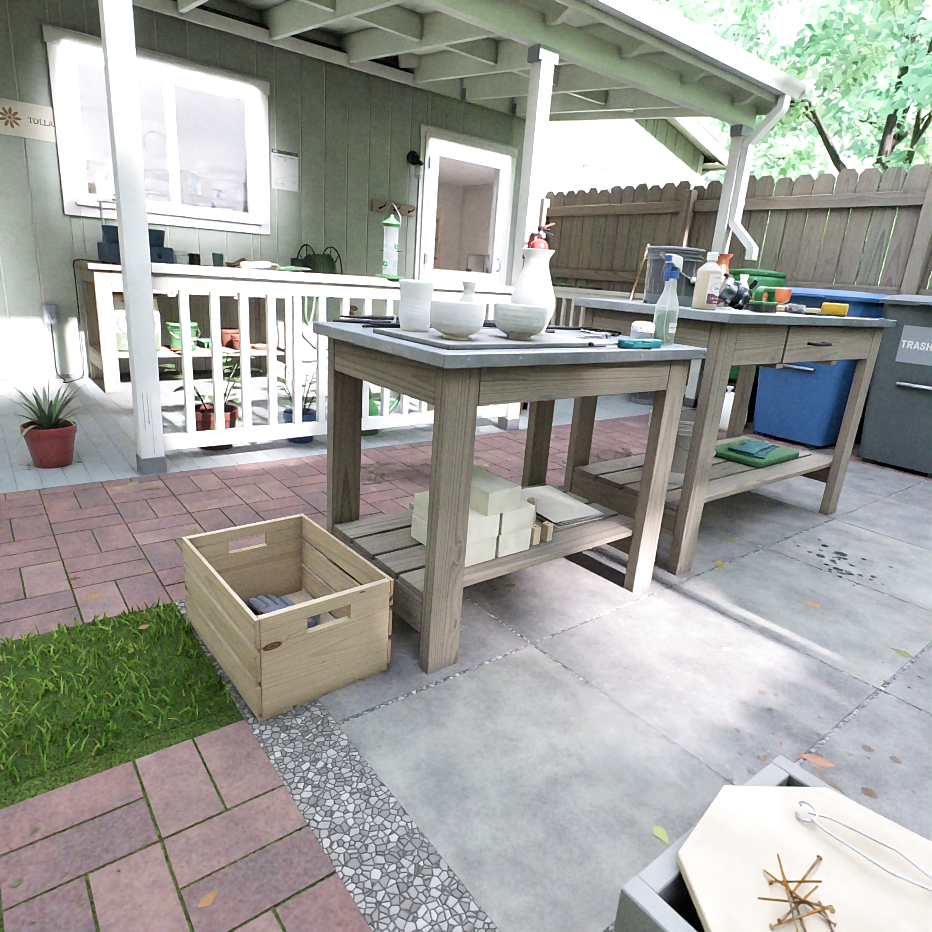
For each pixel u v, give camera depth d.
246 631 1.250
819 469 2.674
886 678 1.590
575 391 1.510
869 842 0.850
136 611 1.621
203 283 2.585
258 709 1.264
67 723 1.231
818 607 1.928
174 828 1.024
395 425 3.370
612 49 3.554
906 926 0.738
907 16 11.107
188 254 4.489
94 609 1.621
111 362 3.989
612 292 5.579
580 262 6.287
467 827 1.068
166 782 1.111
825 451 3.955
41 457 2.585
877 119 13.222
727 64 3.791
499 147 6.039
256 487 2.572
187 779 1.121
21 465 2.622
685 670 1.557
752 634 1.747
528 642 1.627
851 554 2.359
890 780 1.247
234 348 4.646
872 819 0.888
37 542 1.958
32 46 3.799
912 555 2.395
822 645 1.719
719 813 0.878
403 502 2.534
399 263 5.739
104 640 1.500
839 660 1.654
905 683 1.574
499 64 4.360
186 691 1.338
